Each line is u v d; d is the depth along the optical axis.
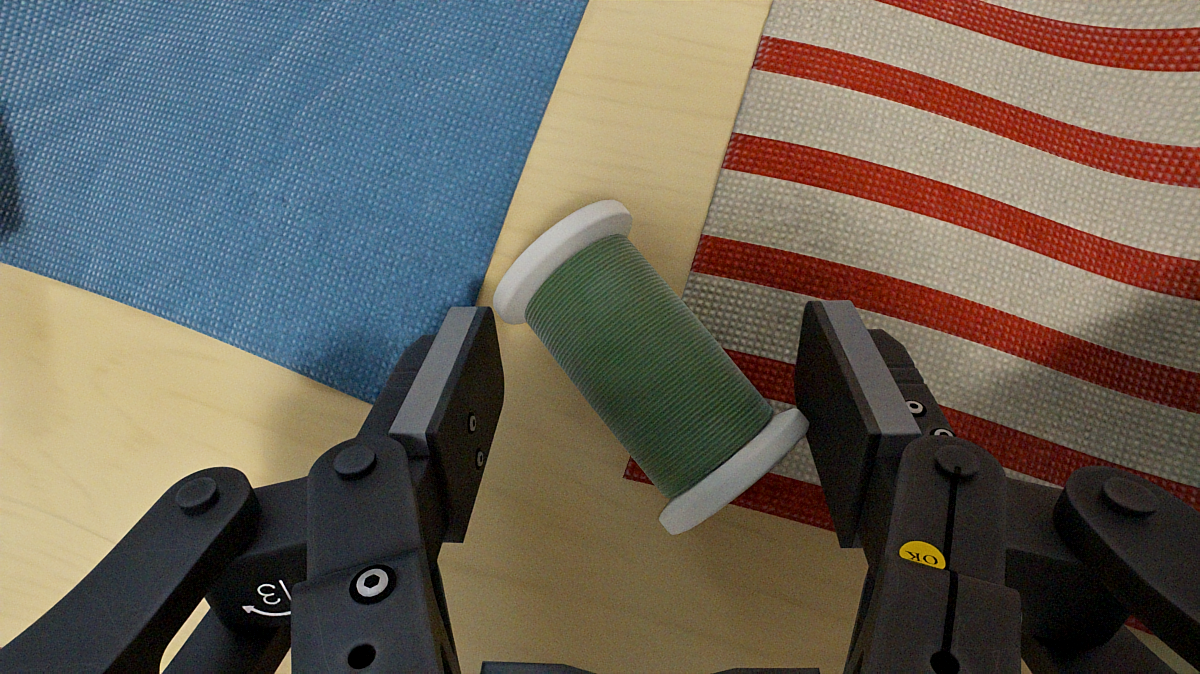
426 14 0.143
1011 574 0.071
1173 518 0.065
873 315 0.128
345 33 0.145
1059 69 0.127
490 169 0.138
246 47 0.148
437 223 0.139
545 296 0.109
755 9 0.136
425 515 0.086
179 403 0.144
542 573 0.132
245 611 0.080
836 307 0.107
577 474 0.133
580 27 0.140
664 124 0.136
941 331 0.126
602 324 0.106
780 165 0.131
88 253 0.148
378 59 0.143
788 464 0.127
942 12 0.131
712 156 0.135
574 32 0.138
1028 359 0.124
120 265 0.147
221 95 0.148
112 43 0.152
